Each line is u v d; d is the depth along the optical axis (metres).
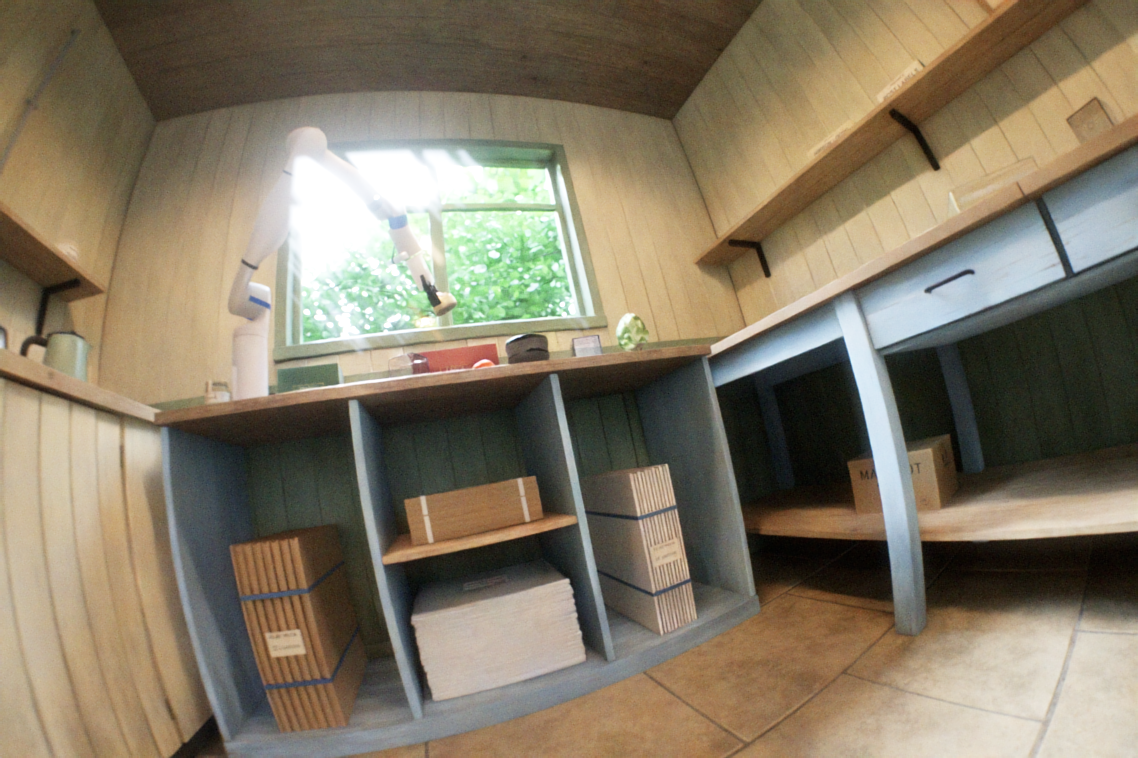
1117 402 0.542
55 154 0.574
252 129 1.313
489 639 0.893
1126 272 0.364
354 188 0.950
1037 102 0.577
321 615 0.793
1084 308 0.613
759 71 1.531
